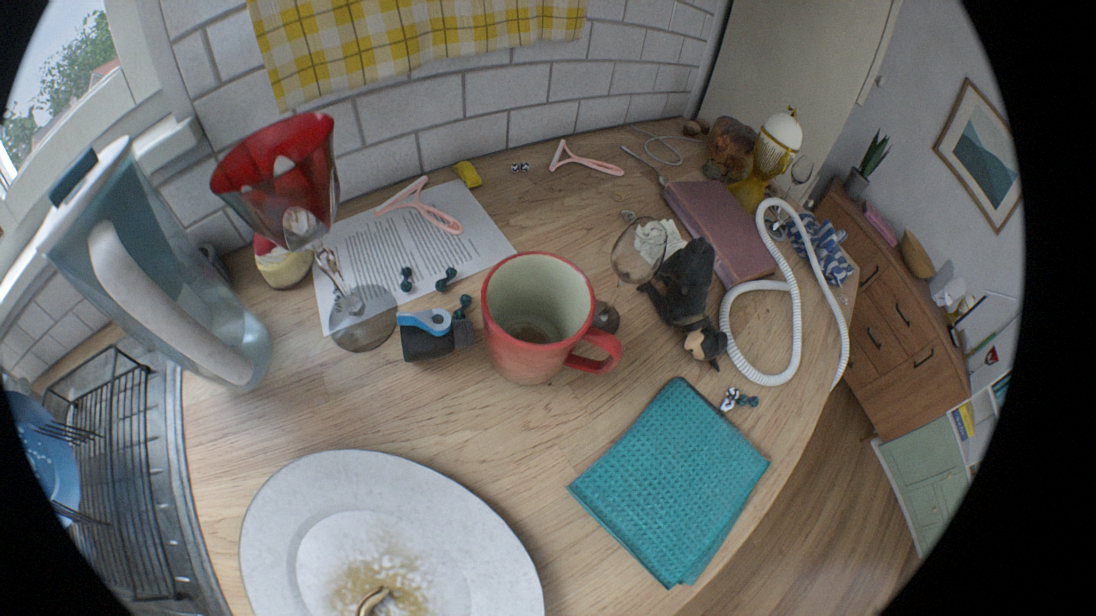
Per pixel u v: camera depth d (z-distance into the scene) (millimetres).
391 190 431
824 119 386
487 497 194
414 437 224
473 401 249
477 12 249
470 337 265
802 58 369
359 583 126
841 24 239
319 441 208
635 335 295
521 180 453
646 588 130
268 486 155
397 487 183
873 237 649
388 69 248
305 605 96
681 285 262
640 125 622
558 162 478
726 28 528
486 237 374
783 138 333
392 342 281
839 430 797
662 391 248
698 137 623
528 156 498
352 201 414
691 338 262
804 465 744
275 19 159
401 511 173
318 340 274
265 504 145
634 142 562
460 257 353
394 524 168
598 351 284
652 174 489
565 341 189
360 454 192
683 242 366
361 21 207
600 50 436
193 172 236
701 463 195
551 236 381
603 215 411
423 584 135
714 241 350
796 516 588
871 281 687
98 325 193
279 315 287
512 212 406
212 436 181
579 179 463
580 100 503
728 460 192
